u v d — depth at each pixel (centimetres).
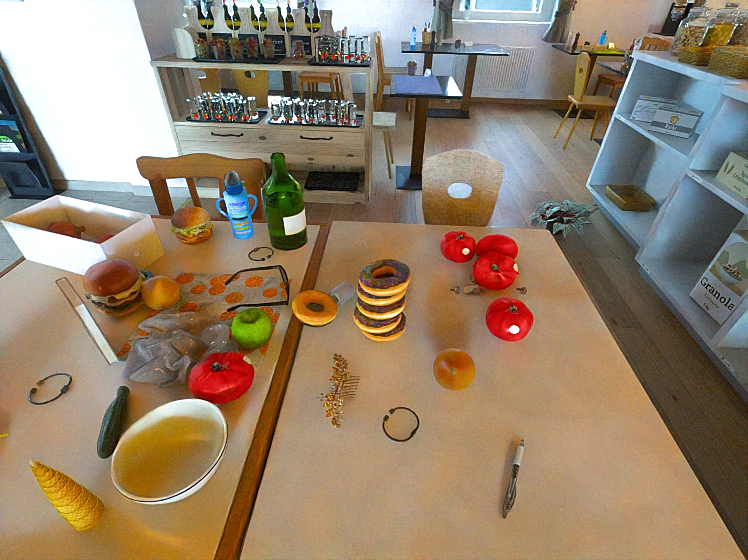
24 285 94.2
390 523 55.9
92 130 276.5
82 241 89.1
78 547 51.7
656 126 236.8
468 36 506.2
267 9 246.5
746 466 140.4
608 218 286.6
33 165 283.6
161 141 274.0
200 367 67.4
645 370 174.4
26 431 64.5
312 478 60.7
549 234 121.3
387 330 80.1
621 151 288.7
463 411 70.7
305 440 65.7
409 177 332.9
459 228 123.0
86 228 110.8
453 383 70.3
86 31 234.2
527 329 81.1
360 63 245.9
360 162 273.1
